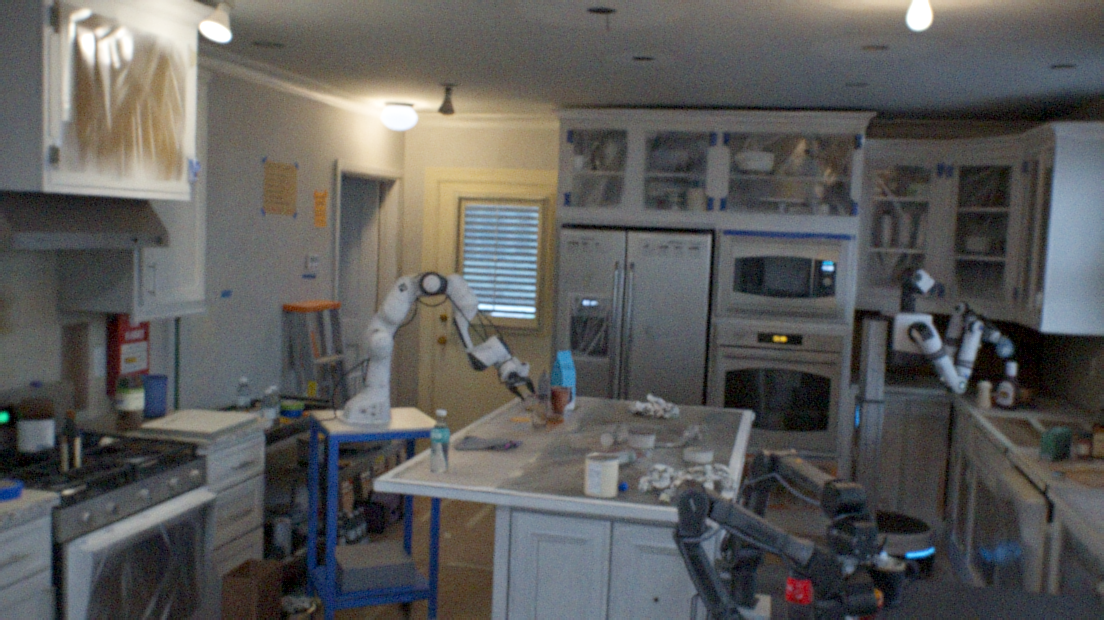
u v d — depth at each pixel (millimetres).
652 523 3097
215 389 4908
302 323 5490
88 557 2988
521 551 3181
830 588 1890
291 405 4846
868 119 5737
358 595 4112
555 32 3940
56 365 3811
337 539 5129
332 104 5951
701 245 5923
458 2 3481
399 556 4307
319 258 5915
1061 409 5253
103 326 4061
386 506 5715
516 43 4209
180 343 4601
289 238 5546
